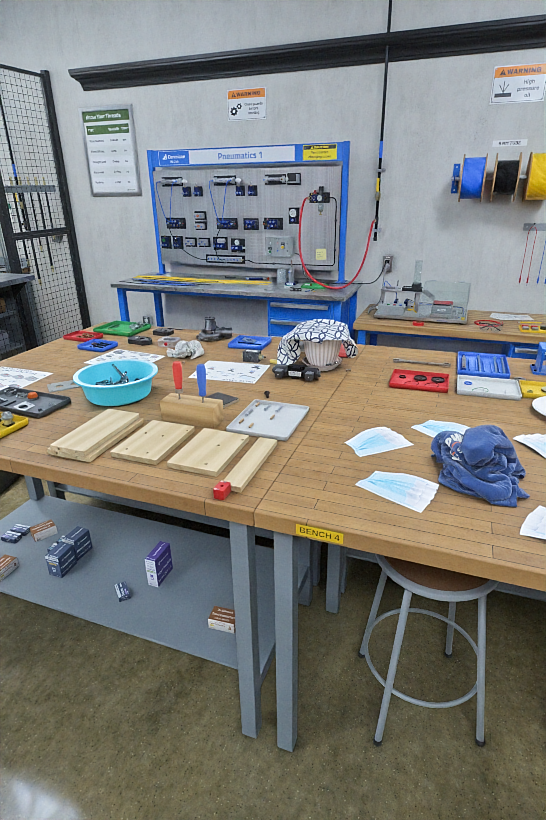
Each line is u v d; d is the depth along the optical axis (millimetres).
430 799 1426
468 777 1477
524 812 1393
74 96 4088
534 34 2917
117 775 1499
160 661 1855
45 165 4192
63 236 4650
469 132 3240
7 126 4412
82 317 4832
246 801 1430
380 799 1429
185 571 1983
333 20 3266
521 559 1017
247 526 1258
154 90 3843
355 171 3566
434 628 1970
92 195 4364
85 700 1720
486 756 1530
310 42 3279
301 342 2323
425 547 1056
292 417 1645
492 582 1346
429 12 3076
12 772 1512
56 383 1966
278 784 1469
